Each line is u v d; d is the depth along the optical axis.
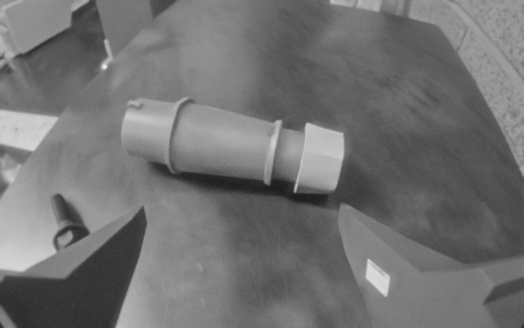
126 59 0.326
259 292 0.161
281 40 0.357
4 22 2.313
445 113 0.273
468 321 0.052
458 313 0.056
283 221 0.192
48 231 0.177
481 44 0.342
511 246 0.174
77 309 0.069
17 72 2.339
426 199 0.204
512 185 0.212
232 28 0.378
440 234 0.184
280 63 0.319
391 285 0.086
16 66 2.425
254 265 0.171
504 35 0.284
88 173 0.213
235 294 0.159
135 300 0.153
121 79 0.298
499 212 0.194
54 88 2.110
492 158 0.233
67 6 2.702
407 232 0.186
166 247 0.177
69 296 0.066
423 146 0.240
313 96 0.280
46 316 0.056
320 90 0.287
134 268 0.107
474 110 0.281
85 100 0.273
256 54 0.331
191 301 0.155
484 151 0.239
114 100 0.273
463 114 0.274
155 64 0.317
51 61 2.426
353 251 0.111
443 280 0.063
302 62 0.322
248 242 0.181
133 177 0.212
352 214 0.113
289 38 0.361
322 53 0.338
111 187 0.205
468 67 0.379
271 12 0.420
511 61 0.273
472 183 0.214
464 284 0.056
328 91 0.287
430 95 0.292
